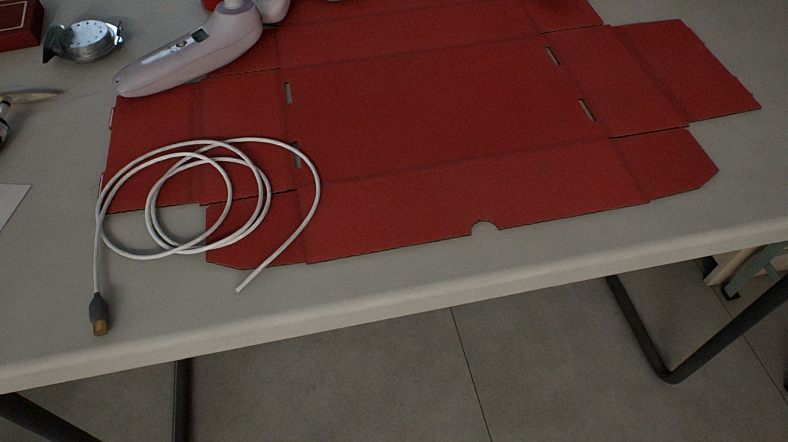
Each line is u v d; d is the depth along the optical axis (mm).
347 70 511
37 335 351
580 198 415
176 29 559
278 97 489
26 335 351
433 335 1136
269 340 376
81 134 465
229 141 451
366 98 487
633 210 411
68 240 397
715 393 1057
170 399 1057
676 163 436
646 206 413
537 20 560
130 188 424
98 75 514
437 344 1123
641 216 407
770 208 411
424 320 1157
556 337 1131
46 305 365
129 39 549
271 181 427
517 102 482
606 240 394
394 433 1015
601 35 543
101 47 523
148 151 448
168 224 406
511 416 1033
